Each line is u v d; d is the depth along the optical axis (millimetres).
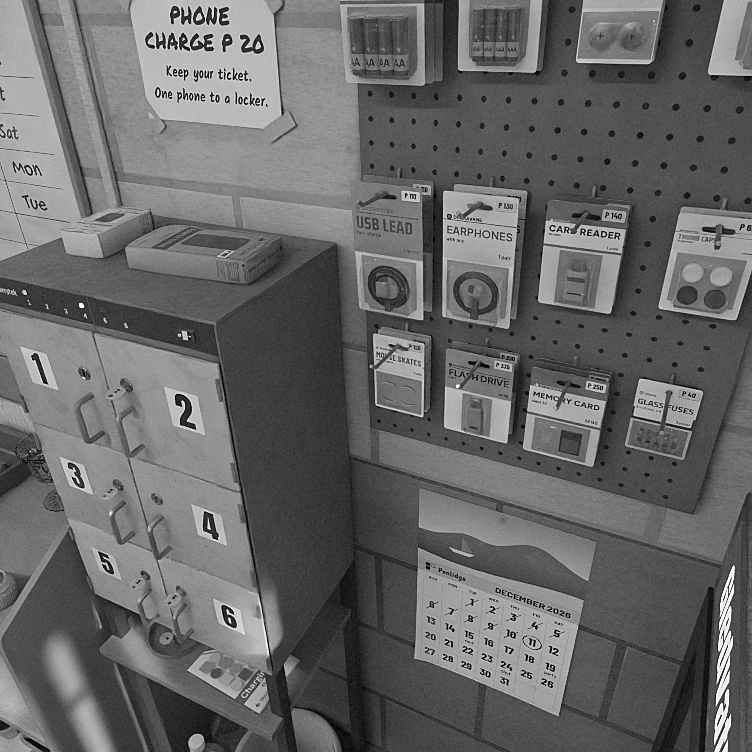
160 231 782
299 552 915
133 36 820
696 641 776
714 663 654
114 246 797
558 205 635
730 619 625
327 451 927
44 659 1067
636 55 546
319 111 758
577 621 966
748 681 512
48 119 939
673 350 687
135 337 701
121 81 862
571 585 938
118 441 806
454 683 1185
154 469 801
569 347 738
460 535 989
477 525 963
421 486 979
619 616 928
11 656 1005
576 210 630
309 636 1107
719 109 567
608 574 900
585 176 642
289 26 726
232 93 794
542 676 1058
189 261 719
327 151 778
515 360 768
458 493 953
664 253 644
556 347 745
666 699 967
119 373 736
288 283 739
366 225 736
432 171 709
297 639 972
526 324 748
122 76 857
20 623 1007
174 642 1099
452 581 1047
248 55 760
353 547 1099
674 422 719
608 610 932
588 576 915
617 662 977
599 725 1062
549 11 588
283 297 736
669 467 755
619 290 681
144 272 750
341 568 1070
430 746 1325
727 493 761
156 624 1128
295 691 1022
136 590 924
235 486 743
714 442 716
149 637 1105
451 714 1236
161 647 1094
